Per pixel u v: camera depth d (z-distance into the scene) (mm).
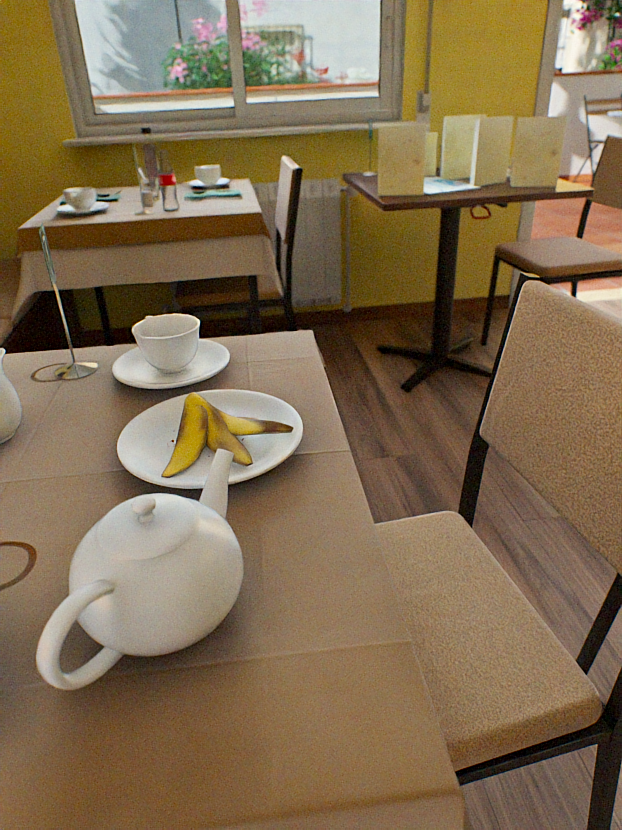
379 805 333
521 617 808
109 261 1838
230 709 386
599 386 691
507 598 838
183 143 2578
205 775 350
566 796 1042
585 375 712
